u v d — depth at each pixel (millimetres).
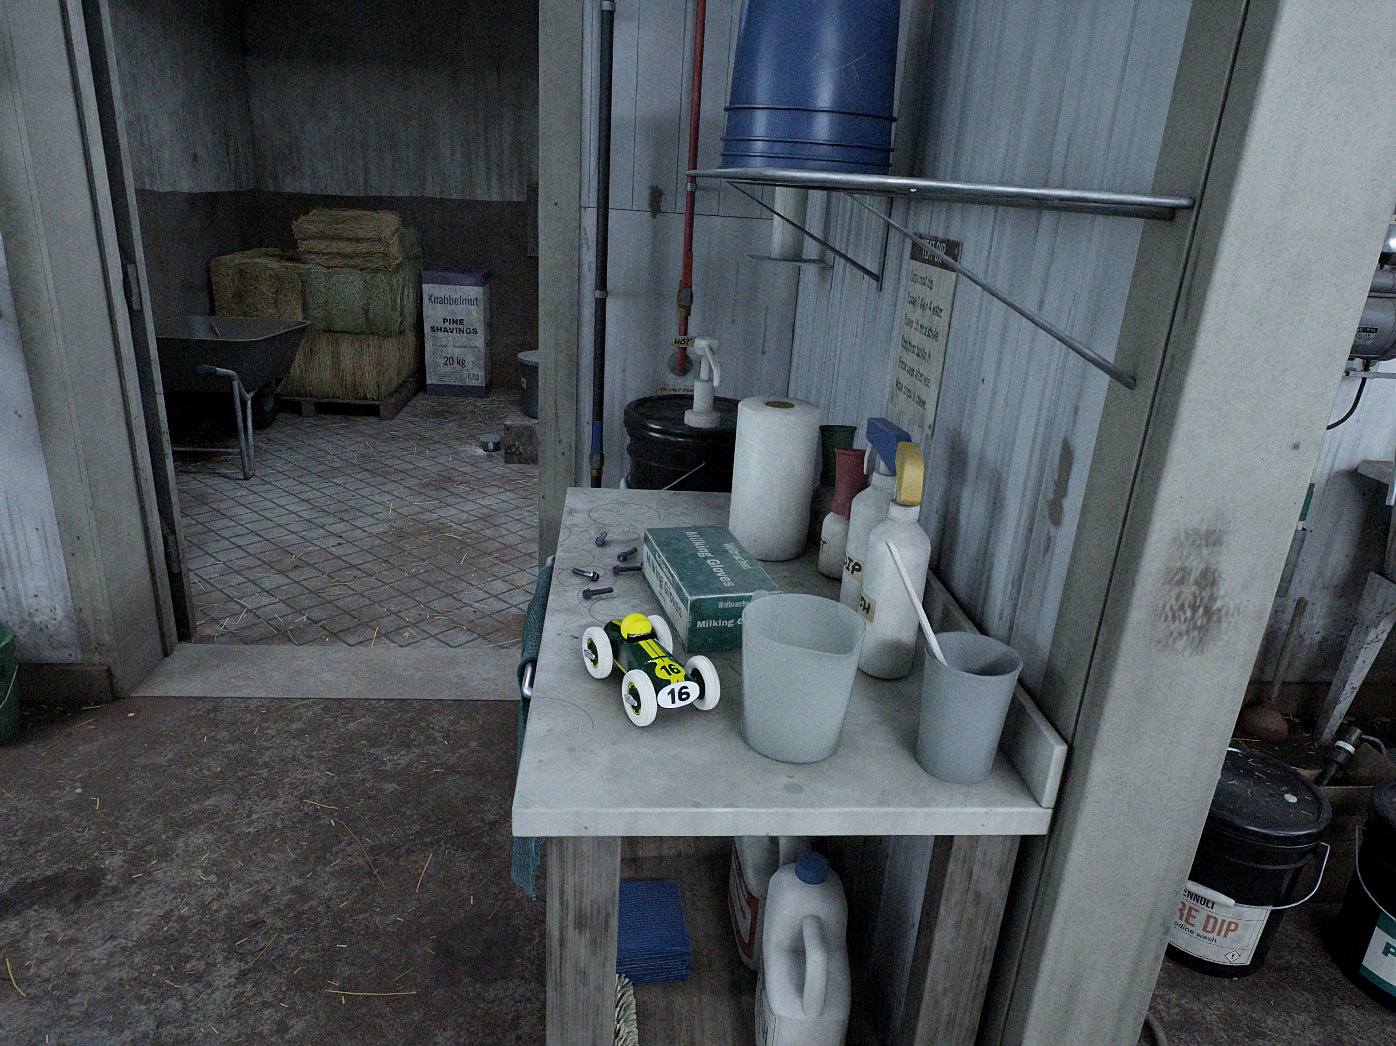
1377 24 629
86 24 2306
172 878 1910
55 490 2300
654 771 897
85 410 2274
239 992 1663
